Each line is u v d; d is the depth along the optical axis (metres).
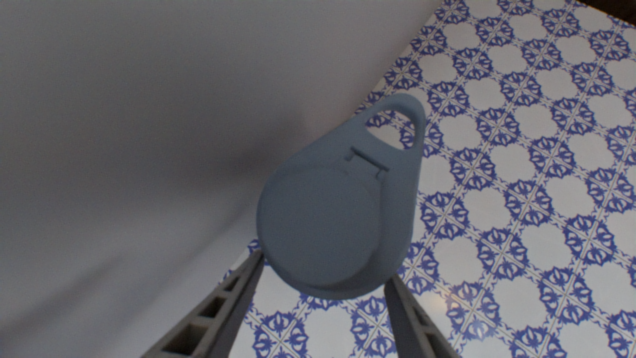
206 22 0.106
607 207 0.344
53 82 0.077
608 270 0.321
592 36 0.431
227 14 0.112
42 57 0.072
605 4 0.862
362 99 0.389
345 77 0.276
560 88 0.401
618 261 0.324
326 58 0.214
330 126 0.333
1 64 0.066
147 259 0.169
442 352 0.090
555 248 0.329
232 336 0.095
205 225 0.208
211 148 0.157
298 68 0.187
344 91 0.300
